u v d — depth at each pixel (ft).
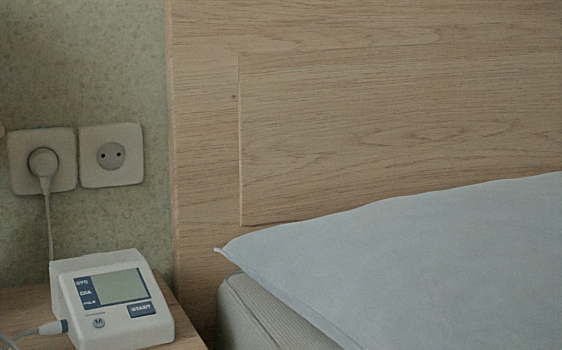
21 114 3.896
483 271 2.939
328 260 3.208
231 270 4.225
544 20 4.449
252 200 4.148
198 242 4.133
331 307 3.077
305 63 4.064
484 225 3.270
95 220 4.127
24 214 4.011
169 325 3.442
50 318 3.693
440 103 4.349
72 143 3.957
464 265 2.992
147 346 3.423
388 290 2.947
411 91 4.280
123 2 3.920
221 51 3.940
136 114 4.065
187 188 4.049
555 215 3.368
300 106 4.109
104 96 3.996
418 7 4.202
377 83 4.209
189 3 3.840
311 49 4.078
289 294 3.289
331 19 4.073
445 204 3.463
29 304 3.827
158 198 4.201
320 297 3.143
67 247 4.115
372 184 4.337
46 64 3.878
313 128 4.159
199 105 3.969
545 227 3.264
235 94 4.012
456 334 2.664
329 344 3.367
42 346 3.452
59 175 3.974
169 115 3.992
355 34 4.131
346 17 4.095
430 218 3.359
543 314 2.696
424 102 4.318
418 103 4.309
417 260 3.054
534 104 4.531
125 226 4.182
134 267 3.632
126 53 3.980
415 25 4.221
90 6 3.878
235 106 4.026
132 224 4.191
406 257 3.082
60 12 3.843
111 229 4.163
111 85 3.994
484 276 2.909
